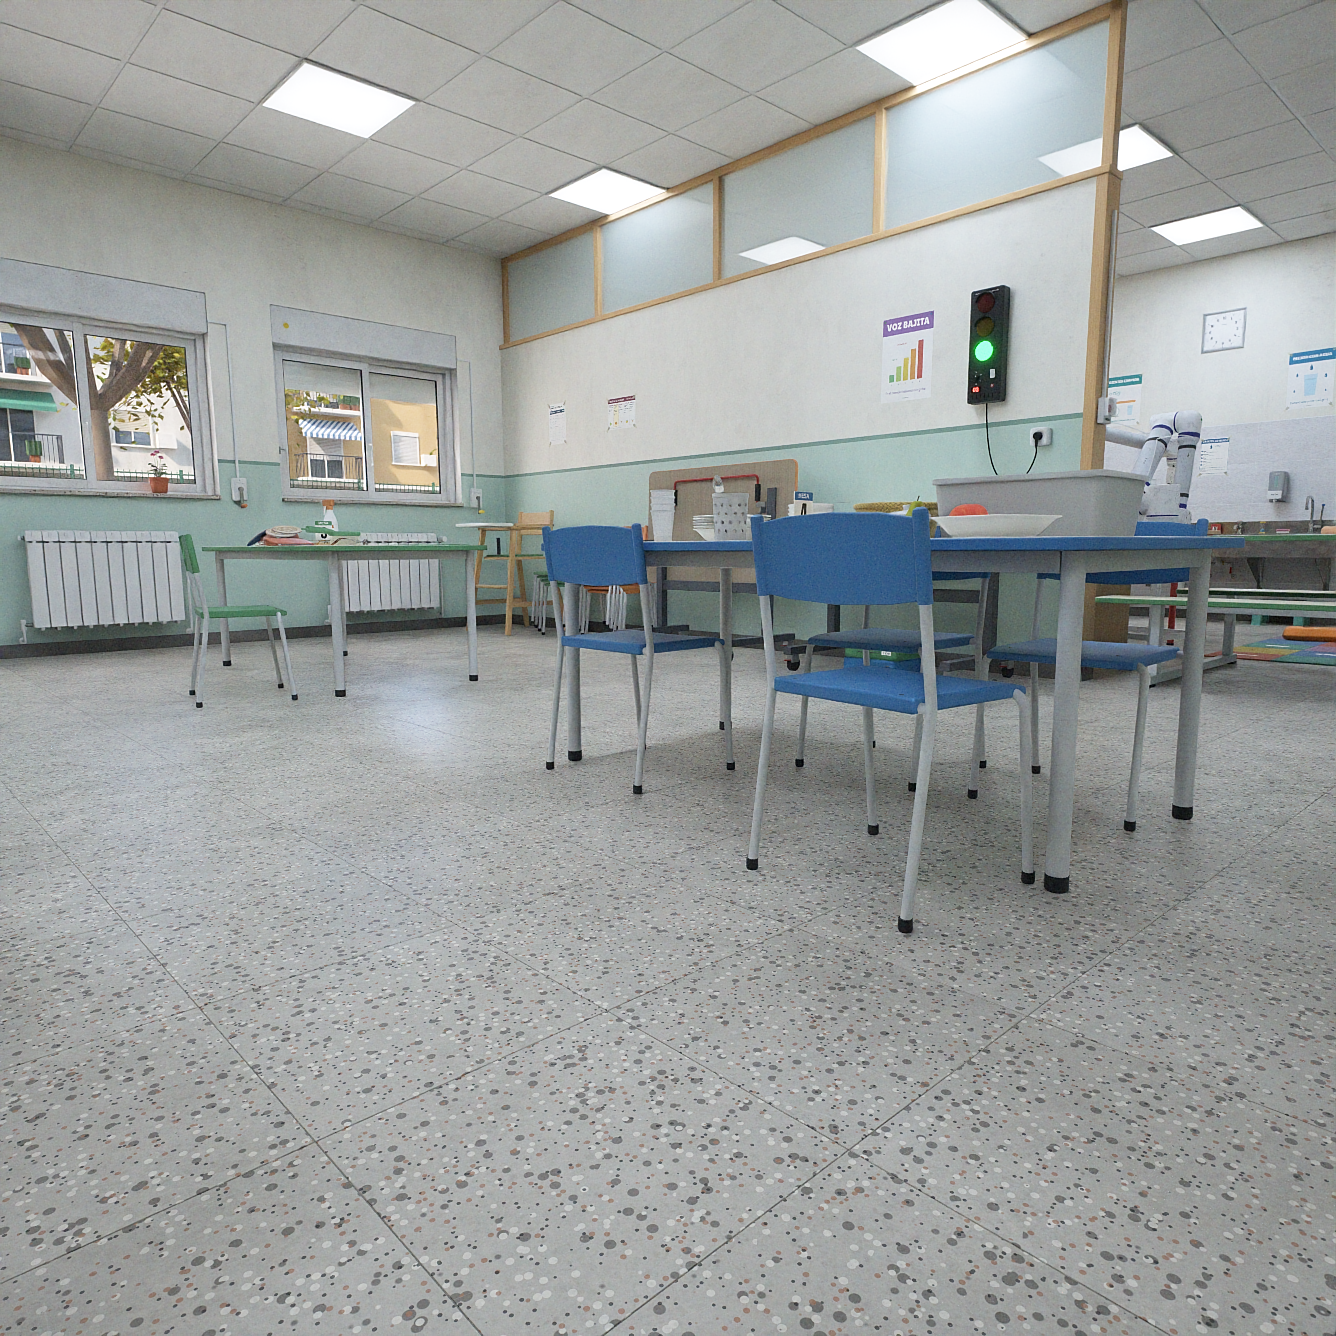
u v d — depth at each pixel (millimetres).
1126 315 7903
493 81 4526
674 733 3102
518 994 1297
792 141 5144
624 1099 1049
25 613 5387
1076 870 1778
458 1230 850
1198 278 7481
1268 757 2710
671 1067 1113
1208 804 2224
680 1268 804
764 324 5376
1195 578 2032
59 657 5399
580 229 6547
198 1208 882
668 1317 753
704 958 1406
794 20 4018
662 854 1882
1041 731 3102
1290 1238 837
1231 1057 1130
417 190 5895
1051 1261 810
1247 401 7314
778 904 1616
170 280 5734
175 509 5874
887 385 4815
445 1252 824
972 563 1726
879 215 4789
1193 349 7556
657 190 5885
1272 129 5116
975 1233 843
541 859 1856
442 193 5945
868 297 4850
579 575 2462
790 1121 1008
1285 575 7240
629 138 5160
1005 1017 1227
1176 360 7655
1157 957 1403
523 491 7325
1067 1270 800
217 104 4753
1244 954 1413
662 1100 1047
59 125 4987
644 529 6032
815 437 5188
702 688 4083
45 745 2971
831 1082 1080
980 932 1496
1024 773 1665
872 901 1628
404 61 4339
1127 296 7883
